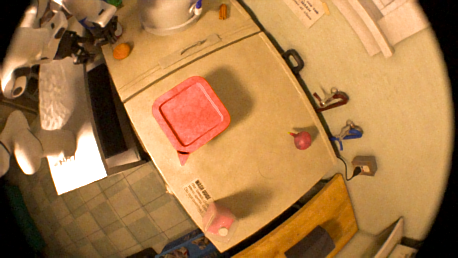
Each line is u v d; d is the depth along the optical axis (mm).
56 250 1105
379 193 593
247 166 675
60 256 1103
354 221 838
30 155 302
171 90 554
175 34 682
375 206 639
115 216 1398
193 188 633
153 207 1486
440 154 229
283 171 697
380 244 583
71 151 618
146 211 1468
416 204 355
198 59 712
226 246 626
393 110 406
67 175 623
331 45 534
